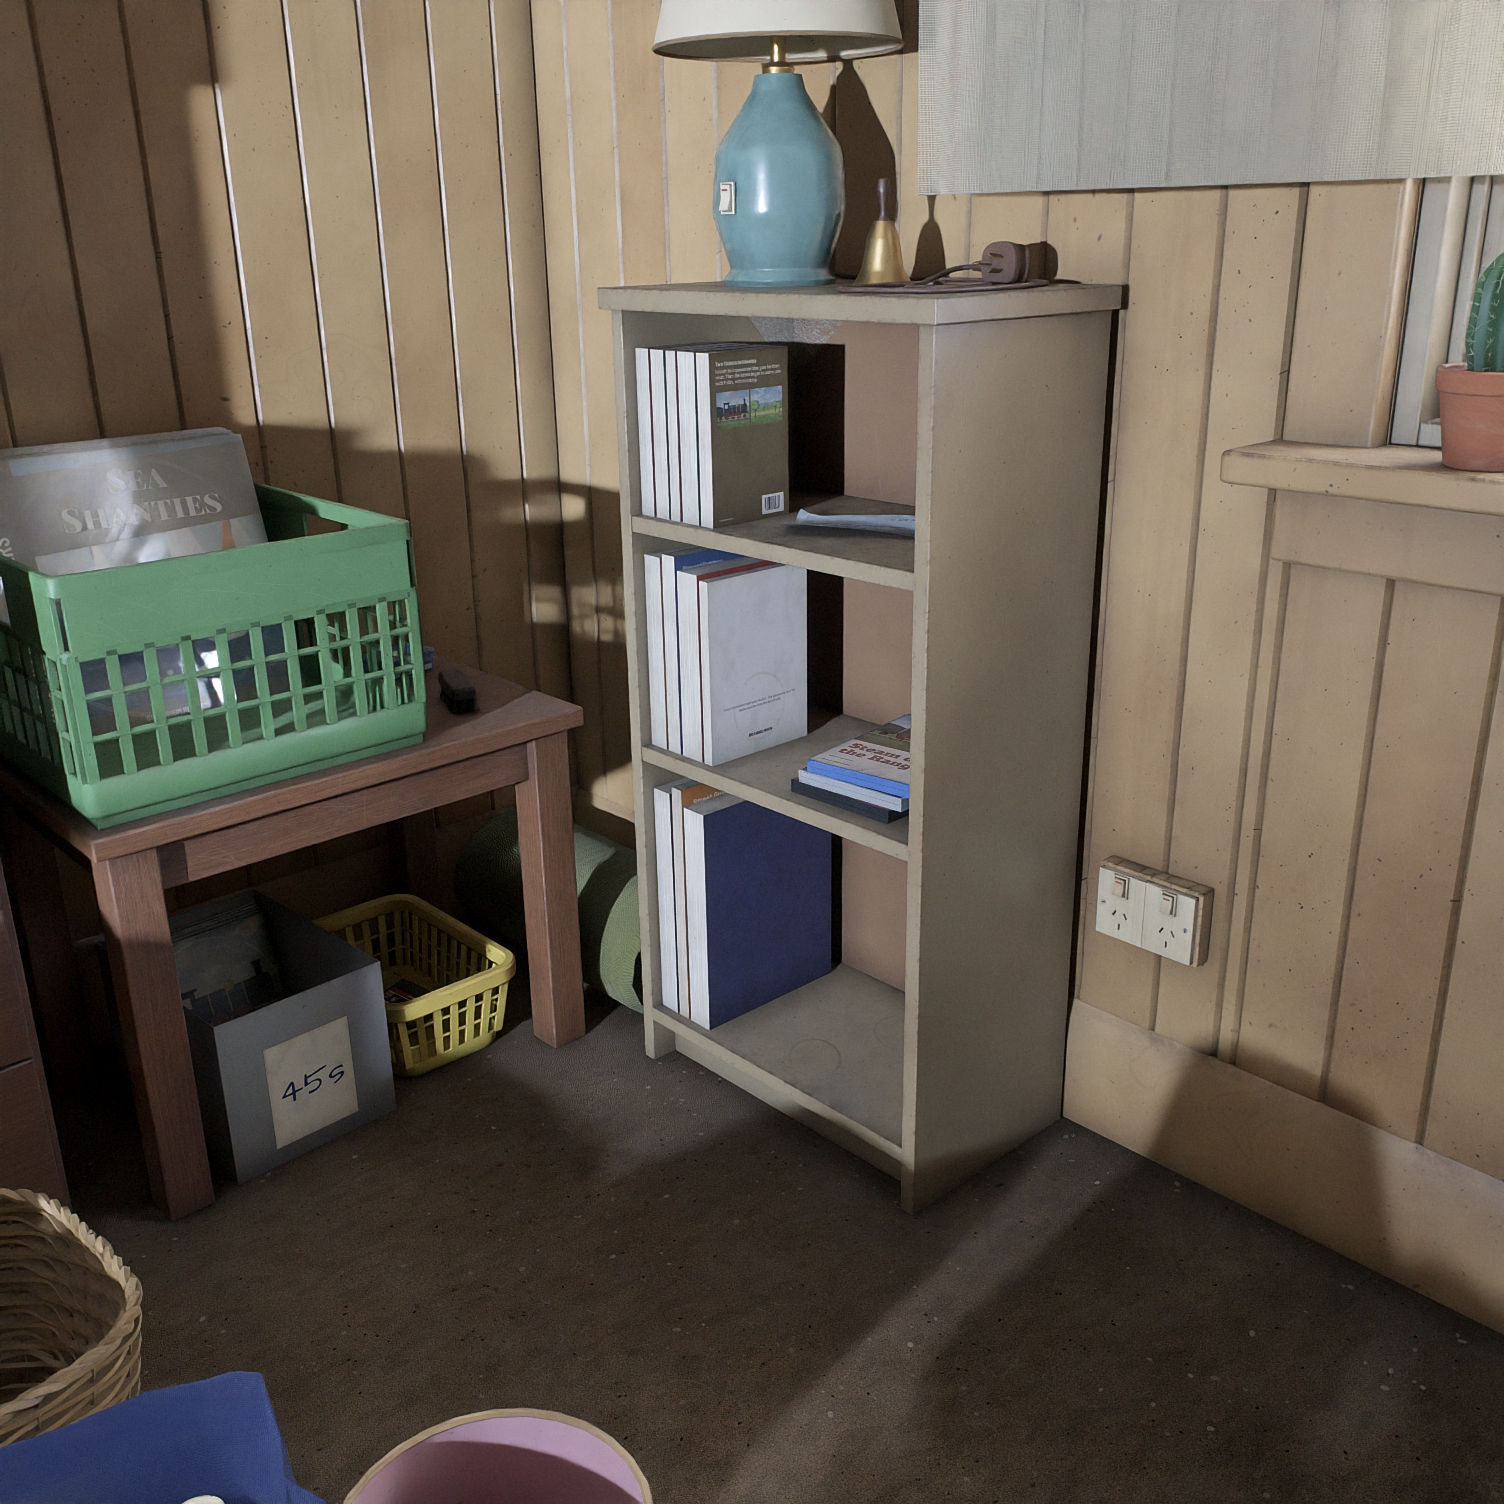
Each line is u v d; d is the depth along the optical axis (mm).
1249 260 1329
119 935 1464
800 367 1738
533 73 2017
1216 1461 1254
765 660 1674
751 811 1745
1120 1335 1396
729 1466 1257
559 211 2036
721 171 1491
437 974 2091
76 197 1669
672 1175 1641
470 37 1943
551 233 2061
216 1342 1408
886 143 1596
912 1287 1463
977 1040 1571
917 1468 1252
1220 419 1387
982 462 1345
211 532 1736
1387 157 1069
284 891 2050
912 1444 1276
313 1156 1687
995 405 1338
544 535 2211
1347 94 1099
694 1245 1528
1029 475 1397
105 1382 1139
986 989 1559
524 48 1999
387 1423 1309
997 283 1427
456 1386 1349
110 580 1374
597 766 2300
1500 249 1233
